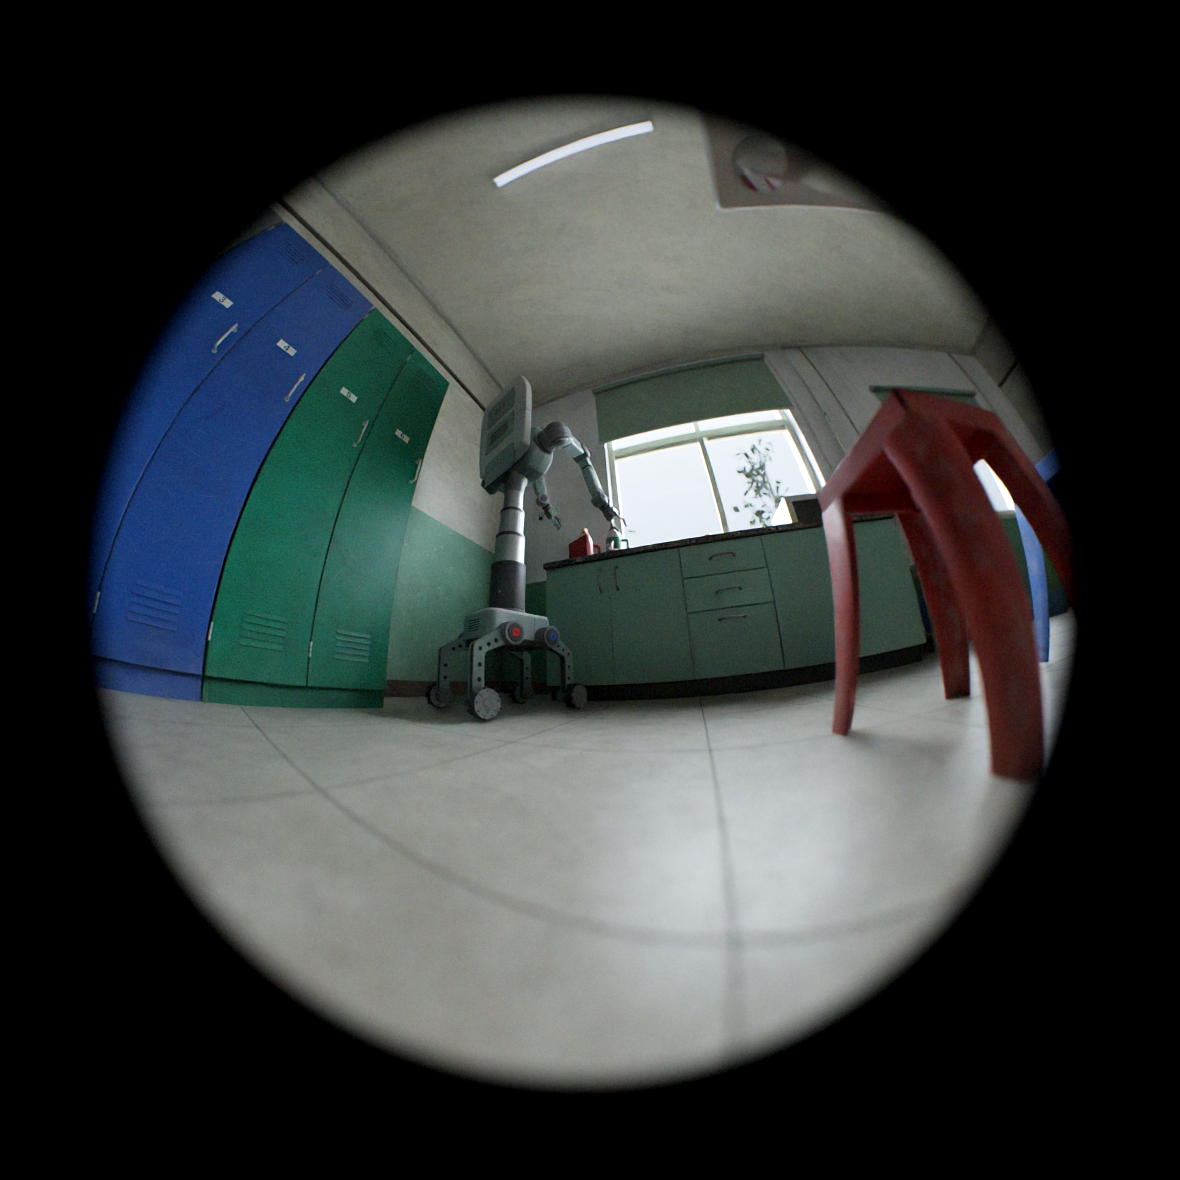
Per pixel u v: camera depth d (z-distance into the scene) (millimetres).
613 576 1605
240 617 497
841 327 1688
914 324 1234
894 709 372
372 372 921
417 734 572
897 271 855
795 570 1241
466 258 1433
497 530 2602
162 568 290
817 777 233
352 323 768
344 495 856
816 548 1217
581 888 134
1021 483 127
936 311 949
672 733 597
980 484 131
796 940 60
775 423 2097
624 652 1476
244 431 477
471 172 751
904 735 246
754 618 1272
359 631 882
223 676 426
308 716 553
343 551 849
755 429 2171
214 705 375
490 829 208
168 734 153
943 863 51
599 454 2586
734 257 1379
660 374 2541
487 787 311
